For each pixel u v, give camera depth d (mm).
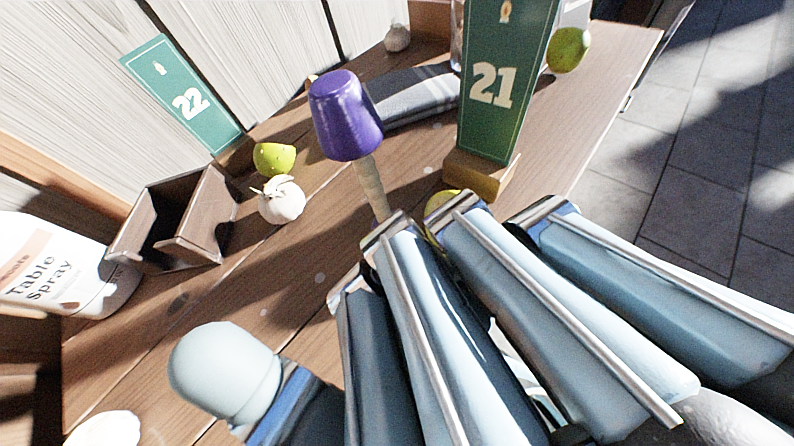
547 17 125
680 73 1570
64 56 249
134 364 239
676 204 1092
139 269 275
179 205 343
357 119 126
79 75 267
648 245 1026
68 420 217
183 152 410
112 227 379
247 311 246
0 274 182
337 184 318
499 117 195
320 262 260
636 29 387
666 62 1661
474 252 52
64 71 255
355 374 51
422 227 258
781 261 865
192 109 298
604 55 360
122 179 359
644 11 1955
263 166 311
